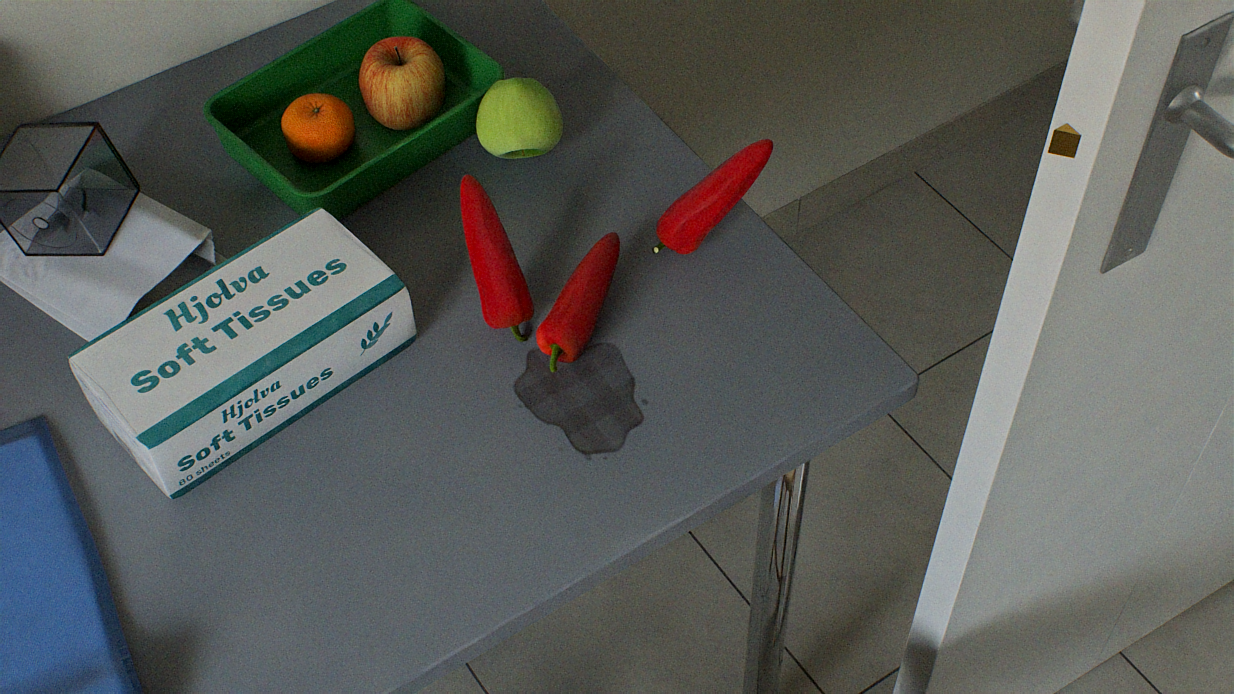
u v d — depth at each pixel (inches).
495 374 47.86
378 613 42.79
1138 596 67.83
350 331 45.90
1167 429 53.93
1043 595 59.85
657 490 45.22
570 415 46.89
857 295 87.22
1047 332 42.47
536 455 46.00
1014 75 92.62
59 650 41.80
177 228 49.39
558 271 50.43
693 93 75.75
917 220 90.71
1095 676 72.79
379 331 46.90
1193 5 34.28
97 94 55.66
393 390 47.50
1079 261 40.39
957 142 93.63
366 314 45.95
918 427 81.62
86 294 48.32
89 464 45.88
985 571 53.99
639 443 46.24
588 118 54.83
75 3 52.64
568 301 47.58
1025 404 45.25
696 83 75.35
